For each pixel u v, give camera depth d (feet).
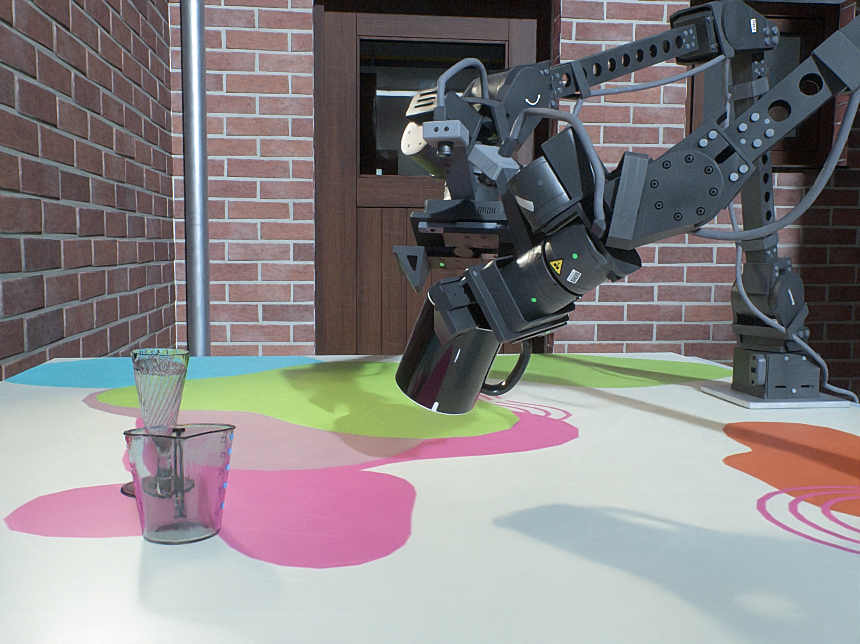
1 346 5.407
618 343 11.805
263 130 11.035
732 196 2.100
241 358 5.743
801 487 2.741
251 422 3.667
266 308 11.249
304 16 10.963
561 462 3.027
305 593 1.869
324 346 11.924
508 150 2.479
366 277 12.030
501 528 2.310
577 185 2.226
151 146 9.748
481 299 2.357
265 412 3.890
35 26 6.042
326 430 3.519
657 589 1.909
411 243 12.054
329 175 11.814
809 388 4.185
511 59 11.936
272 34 10.937
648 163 2.123
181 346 11.173
